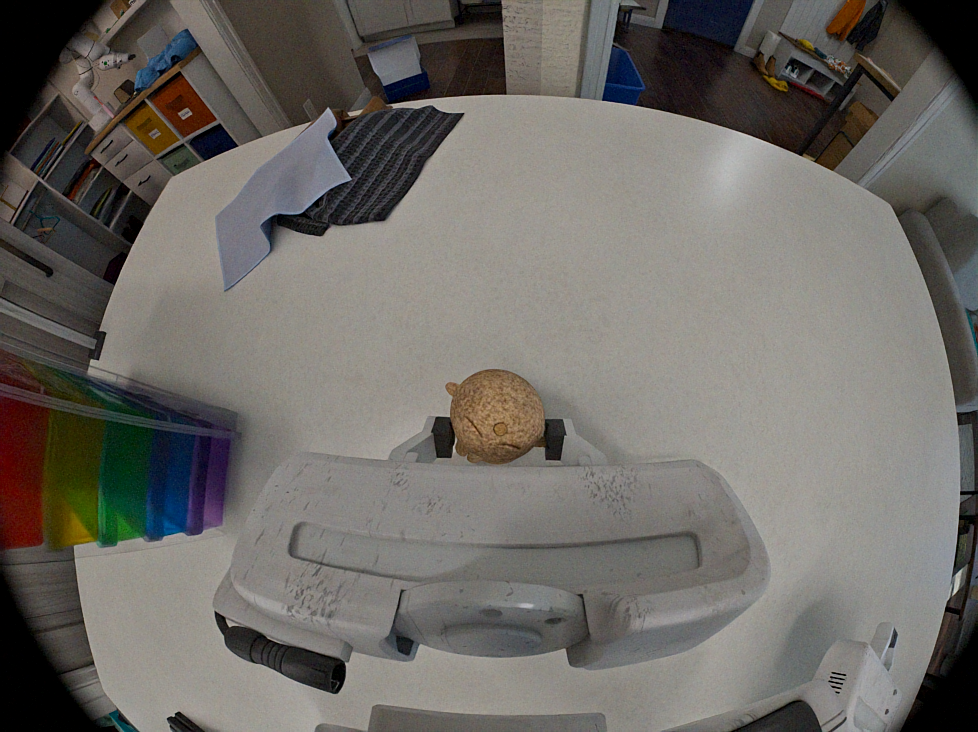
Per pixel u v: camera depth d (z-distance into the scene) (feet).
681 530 0.303
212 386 0.922
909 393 0.741
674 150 1.107
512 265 0.967
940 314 1.560
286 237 1.079
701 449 0.786
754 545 0.247
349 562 0.275
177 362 0.966
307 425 0.865
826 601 0.585
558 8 0.900
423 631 0.249
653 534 0.303
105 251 3.832
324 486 0.356
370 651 0.235
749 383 0.825
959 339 1.293
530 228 1.004
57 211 2.144
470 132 1.173
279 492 0.335
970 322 1.352
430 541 0.305
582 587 0.254
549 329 0.904
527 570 0.281
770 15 4.271
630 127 1.155
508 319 0.919
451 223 1.028
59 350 0.959
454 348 0.904
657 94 4.908
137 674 0.510
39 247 0.640
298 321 0.964
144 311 1.077
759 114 4.852
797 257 0.941
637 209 1.013
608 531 0.312
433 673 0.649
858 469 0.702
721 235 0.974
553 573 0.277
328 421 0.865
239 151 1.365
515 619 0.222
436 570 0.278
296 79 3.059
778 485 0.732
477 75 5.261
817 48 4.142
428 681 0.641
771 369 0.831
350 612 0.219
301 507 0.322
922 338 0.799
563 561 0.290
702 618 0.191
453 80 5.246
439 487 0.372
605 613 0.220
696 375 0.844
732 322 0.881
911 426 0.702
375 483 0.370
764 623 0.608
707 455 0.780
